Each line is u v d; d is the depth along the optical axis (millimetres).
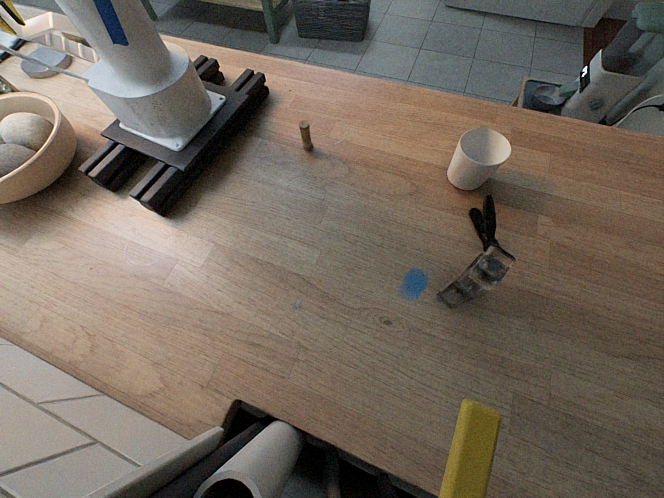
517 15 2121
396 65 1965
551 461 267
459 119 465
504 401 290
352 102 495
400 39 2095
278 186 423
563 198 391
